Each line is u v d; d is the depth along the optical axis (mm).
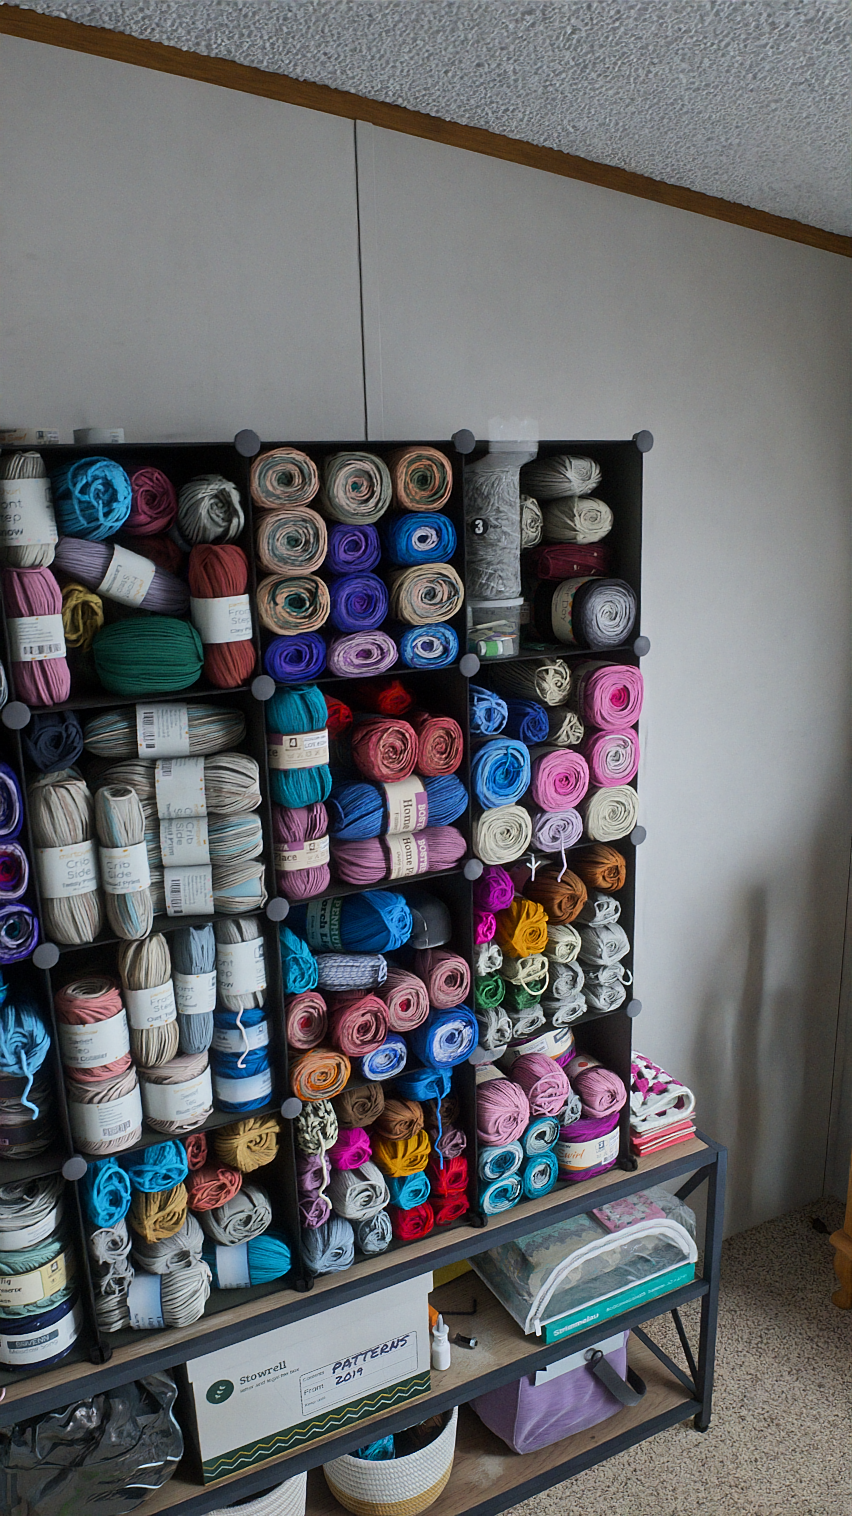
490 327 1837
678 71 1485
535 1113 1750
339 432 1753
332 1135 1571
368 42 1468
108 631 1314
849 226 2081
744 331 2085
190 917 1436
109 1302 1486
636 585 1641
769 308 2102
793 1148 2664
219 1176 1526
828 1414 2093
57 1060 1365
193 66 1528
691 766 2248
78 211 1508
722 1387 2168
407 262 1746
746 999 2471
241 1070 1504
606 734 1649
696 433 2081
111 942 1366
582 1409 1956
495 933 1666
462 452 1444
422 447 1424
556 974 1720
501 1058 1869
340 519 1385
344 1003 1541
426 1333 1718
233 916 1435
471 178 1766
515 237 1824
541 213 1837
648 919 2279
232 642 1361
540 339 1886
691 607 2162
